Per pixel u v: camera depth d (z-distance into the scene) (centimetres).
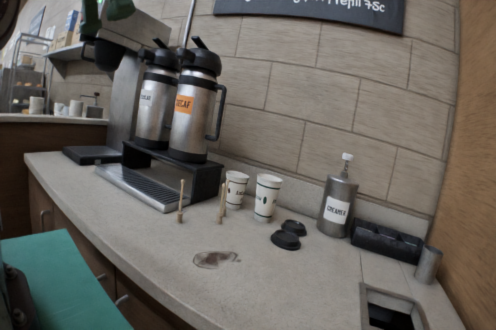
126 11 21.3
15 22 12.6
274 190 77.0
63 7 190.5
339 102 91.0
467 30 60.2
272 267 53.5
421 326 39.3
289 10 93.5
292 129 99.2
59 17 194.6
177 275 41.9
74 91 171.0
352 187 77.5
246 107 106.5
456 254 54.3
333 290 48.7
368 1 80.5
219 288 41.8
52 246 36.0
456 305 45.8
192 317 34.9
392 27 78.0
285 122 100.2
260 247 61.8
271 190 76.6
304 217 94.7
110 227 49.4
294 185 98.5
